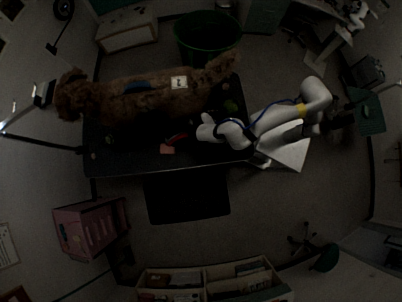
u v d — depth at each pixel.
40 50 0.710
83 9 1.155
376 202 1.552
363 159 1.811
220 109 0.972
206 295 1.034
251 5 1.380
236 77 1.003
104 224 1.132
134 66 1.908
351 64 1.816
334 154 1.809
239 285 1.214
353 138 1.849
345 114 1.894
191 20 1.257
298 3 1.556
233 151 0.943
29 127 0.745
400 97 0.896
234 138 0.470
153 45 1.955
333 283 0.849
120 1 1.368
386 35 0.689
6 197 0.422
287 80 1.921
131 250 1.600
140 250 1.624
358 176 1.774
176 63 1.916
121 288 1.362
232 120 0.459
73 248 0.843
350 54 1.739
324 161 1.794
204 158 0.935
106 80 1.881
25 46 0.498
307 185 1.753
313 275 1.154
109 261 1.497
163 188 1.718
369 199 1.725
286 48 2.001
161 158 0.931
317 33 1.924
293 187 1.748
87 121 0.951
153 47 1.950
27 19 0.361
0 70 0.305
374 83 1.280
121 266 1.579
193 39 1.534
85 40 1.431
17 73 0.510
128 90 0.513
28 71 0.636
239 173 1.761
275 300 0.764
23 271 0.298
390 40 0.658
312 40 2.068
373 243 1.593
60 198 1.048
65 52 1.099
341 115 1.888
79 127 1.506
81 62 1.448
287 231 1.679
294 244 1.654
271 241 1.663
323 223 1.687
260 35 2.017
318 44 2.048
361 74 1.426
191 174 1.751
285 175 1.765
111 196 1.699
